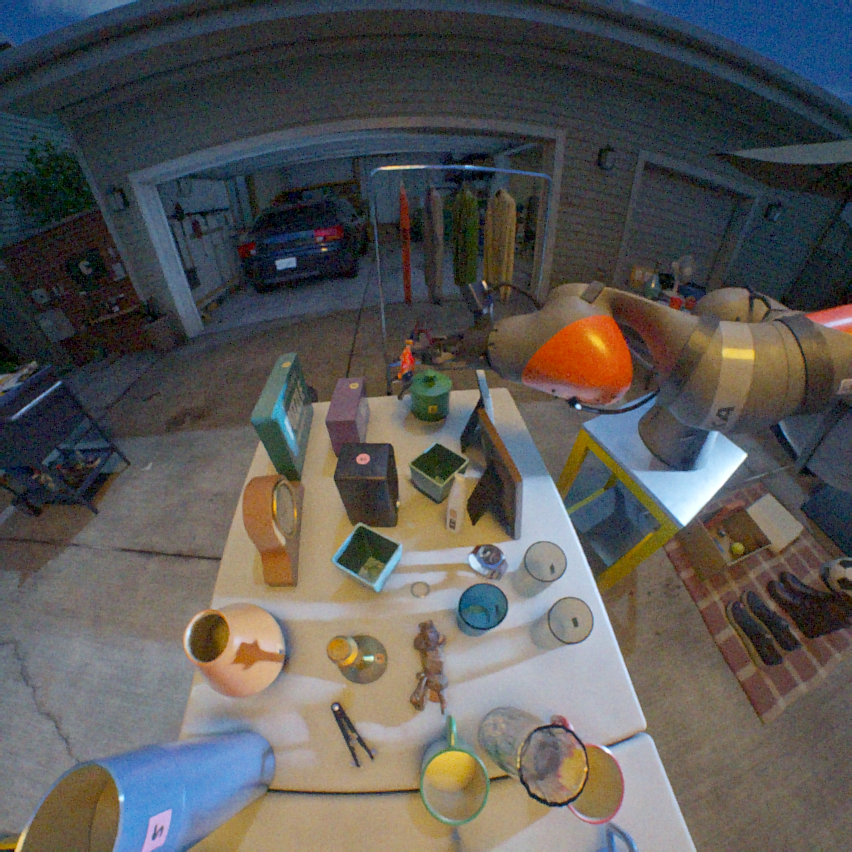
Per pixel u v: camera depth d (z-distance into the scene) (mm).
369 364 2503
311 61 1700
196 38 1251
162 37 1158
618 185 2635
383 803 231
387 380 2121
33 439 966
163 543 1225
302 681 351
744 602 847
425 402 768
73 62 1087
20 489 1365
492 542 547
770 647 672
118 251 2463
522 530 561
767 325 198
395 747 285
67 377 3028
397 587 485
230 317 3898
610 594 1038
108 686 687
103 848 100
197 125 1874
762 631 697
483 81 1939
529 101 2071
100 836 104
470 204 1322
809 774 410
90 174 1856
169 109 1712
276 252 3697
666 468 614
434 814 182
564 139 2302
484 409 521
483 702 330
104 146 1745
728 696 633
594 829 191
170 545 1222
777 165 1532
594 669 345
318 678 357
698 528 1034
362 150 3498
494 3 1287
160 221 2477
